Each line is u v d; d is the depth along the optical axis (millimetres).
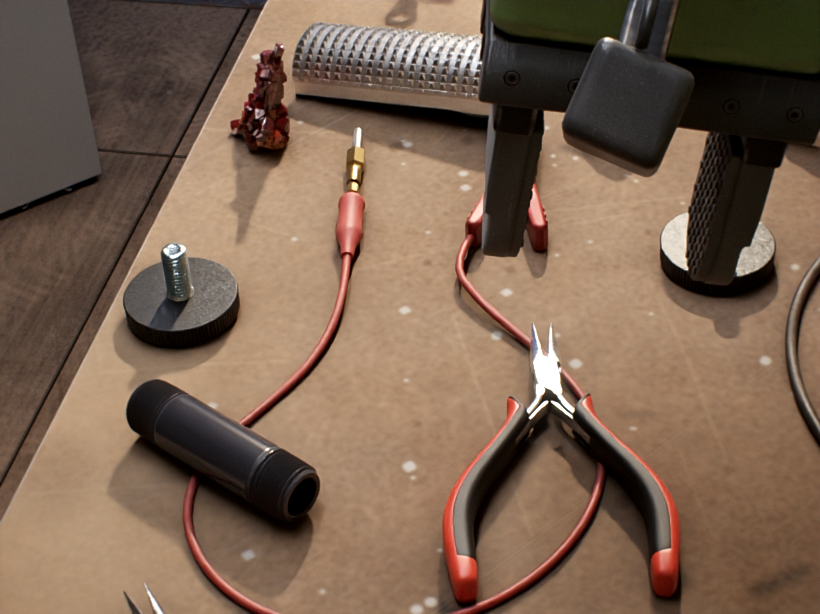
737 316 644
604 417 607
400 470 592
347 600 549
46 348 2021
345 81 757
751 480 580
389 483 588
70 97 2169
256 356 641
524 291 662
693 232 528
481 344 640
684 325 642
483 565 557
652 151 380
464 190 714
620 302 654
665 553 540
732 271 511
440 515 575
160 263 672
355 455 599
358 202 697
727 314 646
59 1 2087
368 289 668
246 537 572
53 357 2008
